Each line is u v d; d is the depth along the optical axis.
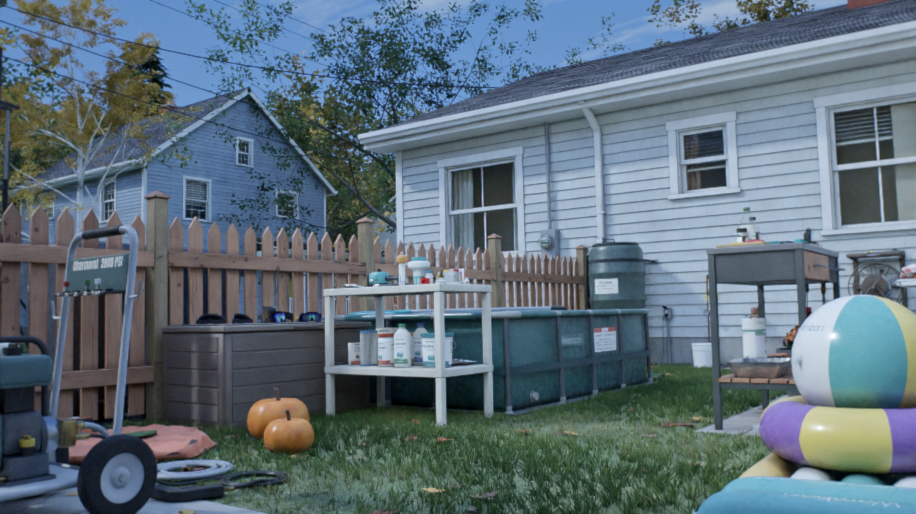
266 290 5.166
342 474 2.805
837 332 2.163
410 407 4.801
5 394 2.225
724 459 3.012
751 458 3.030
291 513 2.344
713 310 3.796
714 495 1.872
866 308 2.172
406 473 2.795
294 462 3.126
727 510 1.802
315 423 4.154
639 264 8.070
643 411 4.551
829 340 2.170
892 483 2.108
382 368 4.292
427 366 4.246
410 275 6.325
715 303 3.792
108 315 4.258
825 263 3.995
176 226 4.641
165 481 2.755
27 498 2.562
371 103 28.654
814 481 1.924
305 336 4.549
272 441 3.290
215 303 4.833
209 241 4.825
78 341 4.367
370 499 2.509
